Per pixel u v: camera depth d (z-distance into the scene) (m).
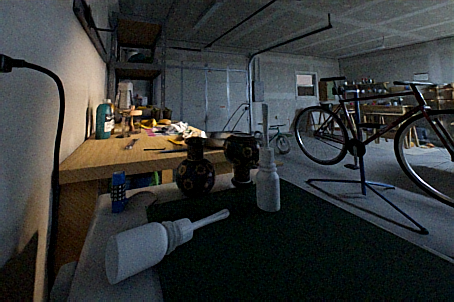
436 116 1.415
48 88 0.440
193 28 4.134
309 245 0.292
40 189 0.416
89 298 0.217
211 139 0.672
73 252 0.501
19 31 0.316
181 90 4.991
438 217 1.740
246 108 4.672
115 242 0.233
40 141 0.408
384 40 5.255
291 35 4.814
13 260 0.321
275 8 3.392
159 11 3.486
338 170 2.909
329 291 0.222
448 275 0.241
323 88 6.843
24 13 0.329
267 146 0.407
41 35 0.396
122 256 0.224
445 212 1.816
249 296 0.217
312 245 0.292
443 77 5.056
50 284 0.267
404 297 0.215
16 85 0.313
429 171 2.852
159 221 0.352
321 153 3.837
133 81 4.631
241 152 0.453
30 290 0.385
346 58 7.320
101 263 0.264
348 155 3.691
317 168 2.998
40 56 0.394
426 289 0.224
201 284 0.231
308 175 2.722
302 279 0.237
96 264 0.262
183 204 0.409
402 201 2.016
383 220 1.700
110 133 0.900
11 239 0.313
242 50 5.908
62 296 0.254
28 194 0.364
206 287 0.227
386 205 1.941
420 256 0.271
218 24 4.095
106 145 0.748
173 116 4.853
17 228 0.330
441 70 5.092
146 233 0.254
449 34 4.793
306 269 0.251
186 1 3.138
